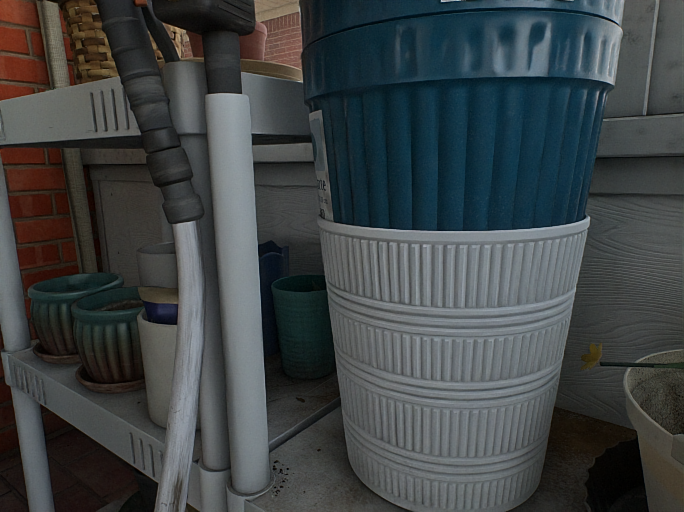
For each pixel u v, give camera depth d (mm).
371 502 450
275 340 787
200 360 423
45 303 754
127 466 1283
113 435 625
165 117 408
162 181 409
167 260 865
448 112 331
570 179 365
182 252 421
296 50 928
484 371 383
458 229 354
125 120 480
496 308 369
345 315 430
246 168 411
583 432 557
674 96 553
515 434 408
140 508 1014
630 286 611
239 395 445
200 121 429
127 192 1322
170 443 402
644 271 599
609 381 645
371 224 381
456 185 345
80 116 538
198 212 423
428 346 381
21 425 857
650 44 549
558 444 535
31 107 608
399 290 379
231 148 401
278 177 948
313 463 508
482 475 413
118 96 485
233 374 442
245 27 391
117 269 1431
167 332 545
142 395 664
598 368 650
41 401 763
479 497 418
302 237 946
